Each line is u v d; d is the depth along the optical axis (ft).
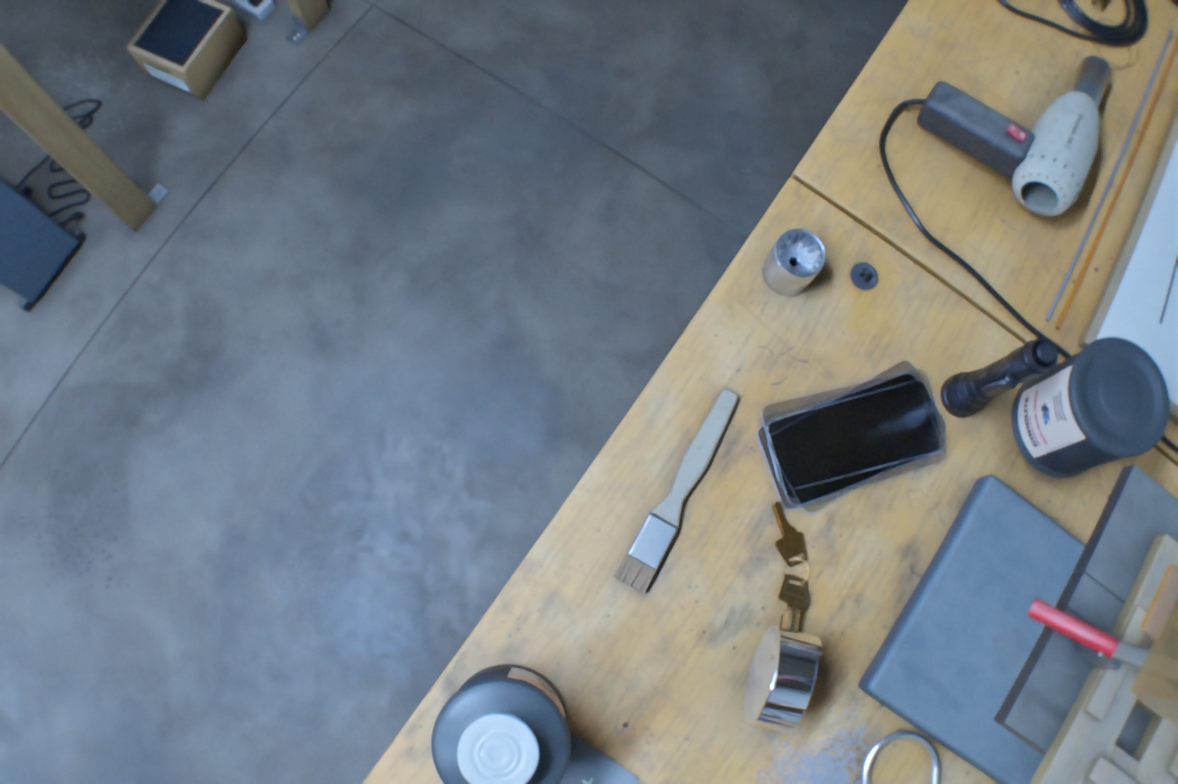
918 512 2.176
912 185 2.379
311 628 4.921
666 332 5.347
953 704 1.981
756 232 2.334
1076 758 1.383
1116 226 2.373
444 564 5.020
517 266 5.422
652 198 5.540
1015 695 1.460
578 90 5.704
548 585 2.123
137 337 5.283
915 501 2.182
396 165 5.562
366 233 5.455
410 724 2.042
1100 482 2.200
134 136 5.599
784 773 2.029
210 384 5.225
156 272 5.380
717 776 2.026
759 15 5.878
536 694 1.752
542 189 5.539
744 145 5.638
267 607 4.940
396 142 5.599
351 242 5.441
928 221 2.356
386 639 4.918
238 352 5.273
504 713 1.702
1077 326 2.298
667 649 2.094
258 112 5.642
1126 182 2.409
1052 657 1.463
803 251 2.237
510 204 5.513
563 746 1.728
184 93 5.675
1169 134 2.418
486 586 4.998
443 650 4.912
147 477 5.090
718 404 2.195
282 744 4.767
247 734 4.772
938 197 2.373
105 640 4.864
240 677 4.845
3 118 5.635
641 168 5.596
